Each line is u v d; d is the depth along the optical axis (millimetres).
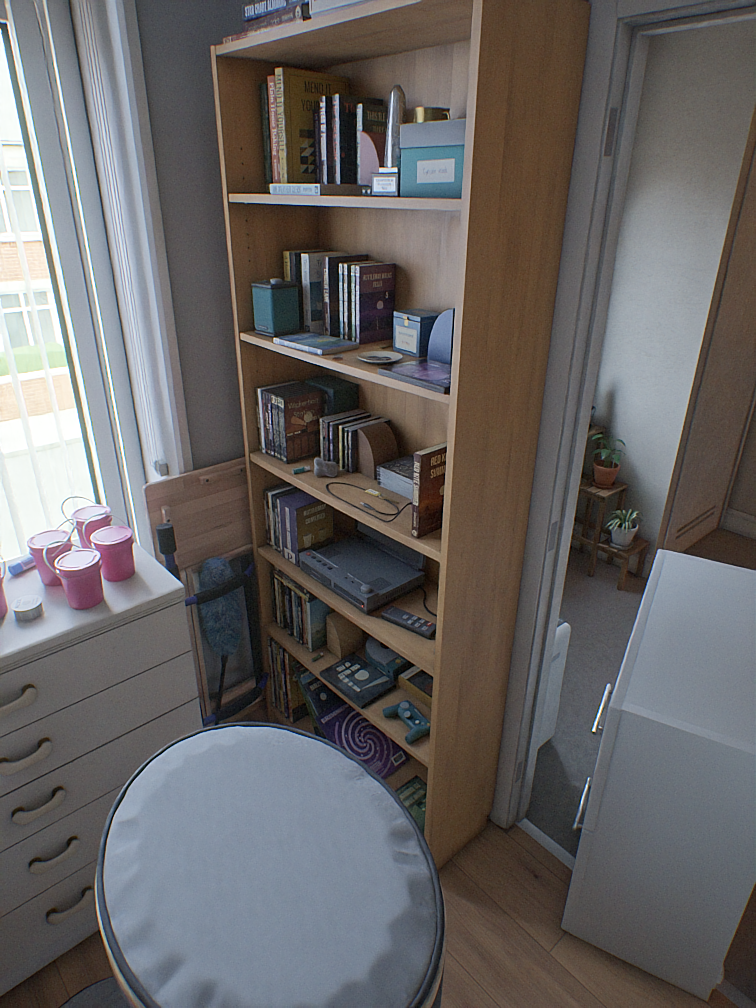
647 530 3168
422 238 1517
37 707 1321
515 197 1130
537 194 1166
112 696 1433
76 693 1370
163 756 937
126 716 1476
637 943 1575
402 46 1349
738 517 3638
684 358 2801
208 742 948
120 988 703
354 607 1732
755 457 3495
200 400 1860
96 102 1603
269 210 1671
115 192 1596
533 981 1576
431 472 1384
